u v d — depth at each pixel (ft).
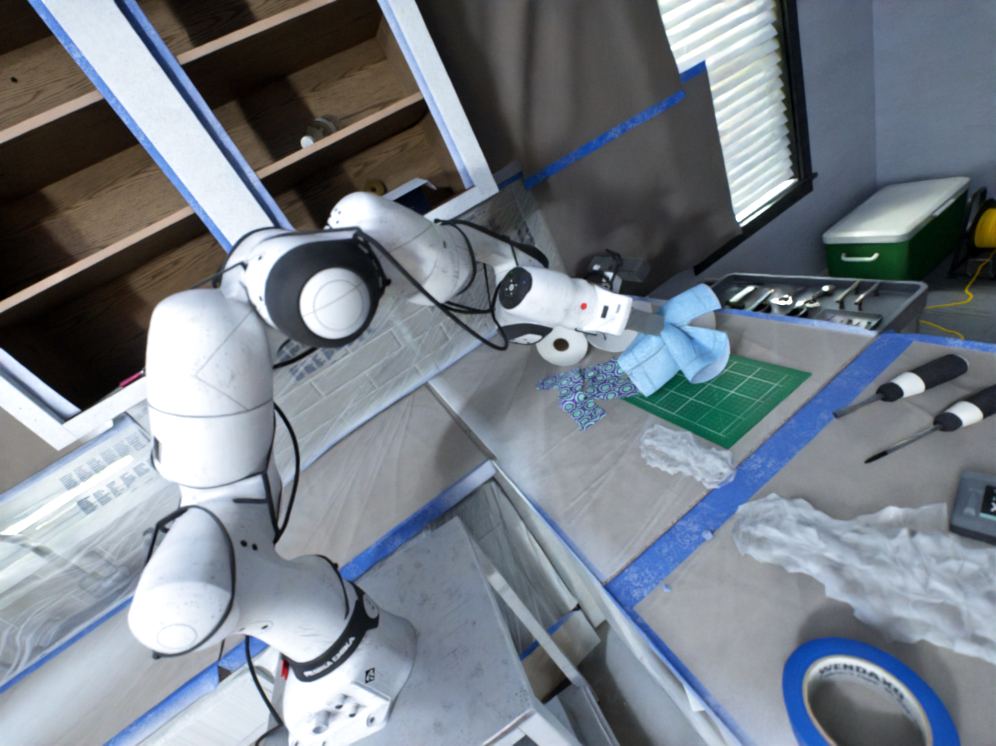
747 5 5.419
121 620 3.449
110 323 3.417
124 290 3.398
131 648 3.068
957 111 6.125
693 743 3.398
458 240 1.758
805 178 6.539
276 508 1.689
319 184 3.787
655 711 3.689
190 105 2.582
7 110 2.845
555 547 3.622
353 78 3.671
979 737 1.027
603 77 4.621
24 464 3.324
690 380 2.439
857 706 1.174
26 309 2.748
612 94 4.702
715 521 1.828
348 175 3.866
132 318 3.471
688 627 1.539
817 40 5.926
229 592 1.271
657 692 3.796
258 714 2.744
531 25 4.122
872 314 3.233
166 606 1.176
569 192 4.877
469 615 2.041
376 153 3.915
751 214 6.343
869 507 1.587
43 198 3.045
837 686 1.227
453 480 2.962
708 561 1.702
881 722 1.126
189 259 3.528
